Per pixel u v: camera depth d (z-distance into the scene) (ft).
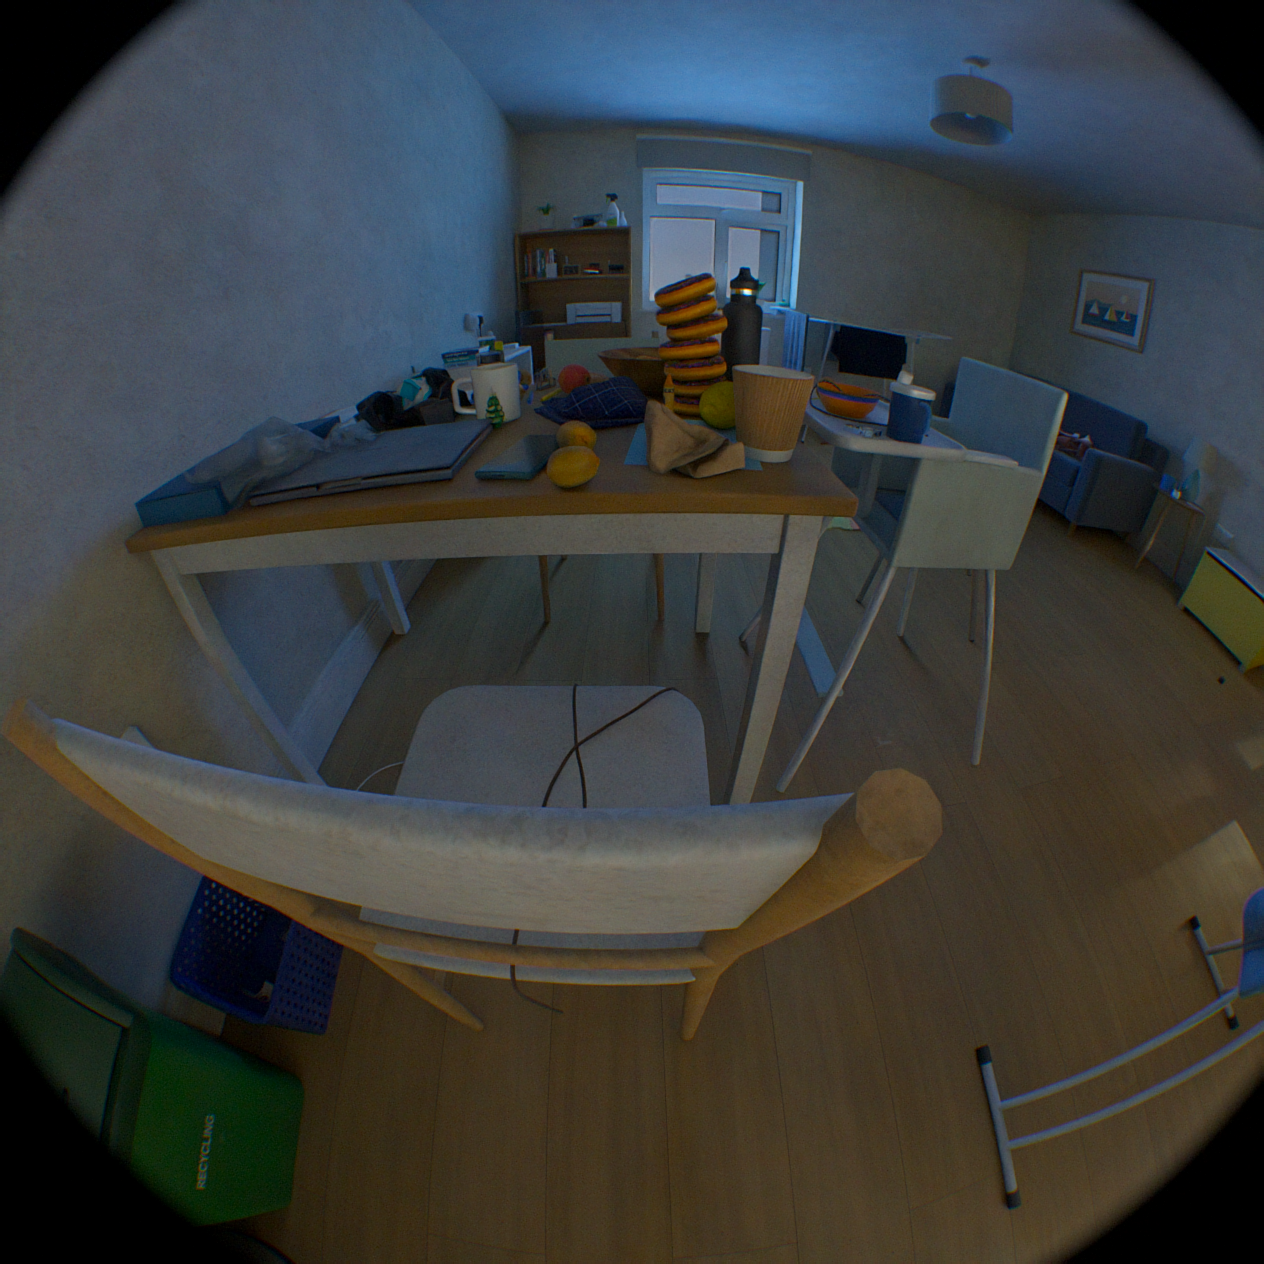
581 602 5.212
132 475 1.511
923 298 9.869
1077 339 7.820
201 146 1.124
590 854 0.339
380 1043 1.691
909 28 2.478
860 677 4.254
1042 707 3.788
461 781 1.689
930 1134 1.235
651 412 1.665
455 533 1.761
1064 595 5.487
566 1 2.704
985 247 8.723
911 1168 1.092
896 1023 1.849
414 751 1.787
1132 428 6.114
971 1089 1.390
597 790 1.691
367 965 2.072
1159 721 3.397
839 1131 1.378
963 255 8.976
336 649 3.743
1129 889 2.101
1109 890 2.159
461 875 0.377
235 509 1.632
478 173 5.741
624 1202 1.122
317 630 3.464
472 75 4.312
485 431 2.124
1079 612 5.136
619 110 6.474
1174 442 5.672
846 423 2.398
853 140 6.869
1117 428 6.523
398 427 2.537
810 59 3.915
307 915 0.861
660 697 2.086
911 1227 0.775
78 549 1.192
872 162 7.748
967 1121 1.231
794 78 4.629
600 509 1.587
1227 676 3.785
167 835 0.505
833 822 0.327
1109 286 6.212
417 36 2.590
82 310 0.888
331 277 3.021
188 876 1.685
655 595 5.332
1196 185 2.226
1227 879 1.737
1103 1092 1.003
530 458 1.770
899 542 2.431
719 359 2.271
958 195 7.941
